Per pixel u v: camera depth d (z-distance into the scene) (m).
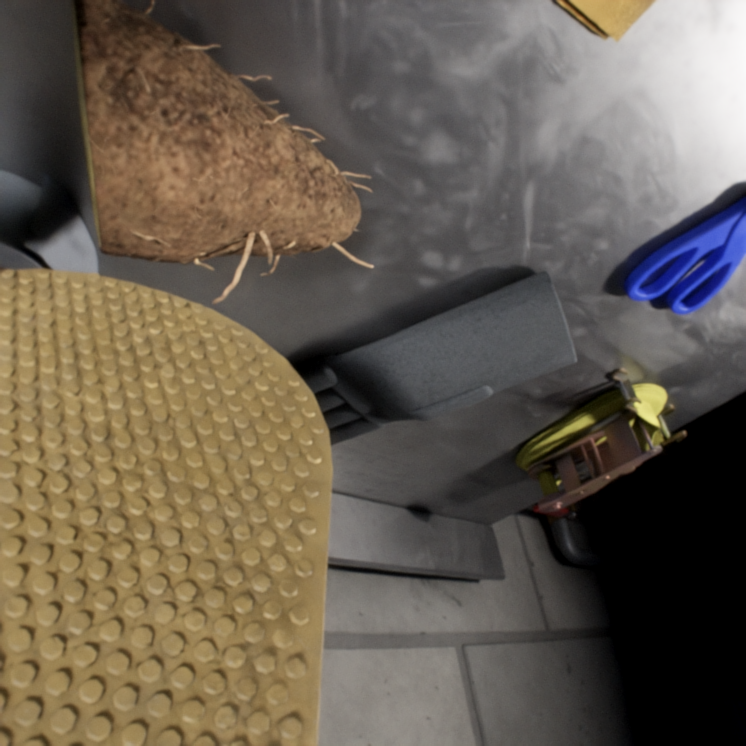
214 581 0.082
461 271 0.337
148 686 0.066
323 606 0.085
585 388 0.475
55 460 0.086
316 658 0.078
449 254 0.324
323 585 0.088
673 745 0.759
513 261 0.337
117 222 0.179
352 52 0.221
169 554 0.082
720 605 1.340
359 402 0.399
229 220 0.203
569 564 0.891
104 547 0.079
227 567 0.084
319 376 0.373
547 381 0.455
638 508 1.250
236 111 0.194
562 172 0.288
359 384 0.379
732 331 0.444
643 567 0.997
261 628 0.078
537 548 0.847
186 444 0.099
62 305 0.115
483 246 0.323
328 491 0.104
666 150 0.285
